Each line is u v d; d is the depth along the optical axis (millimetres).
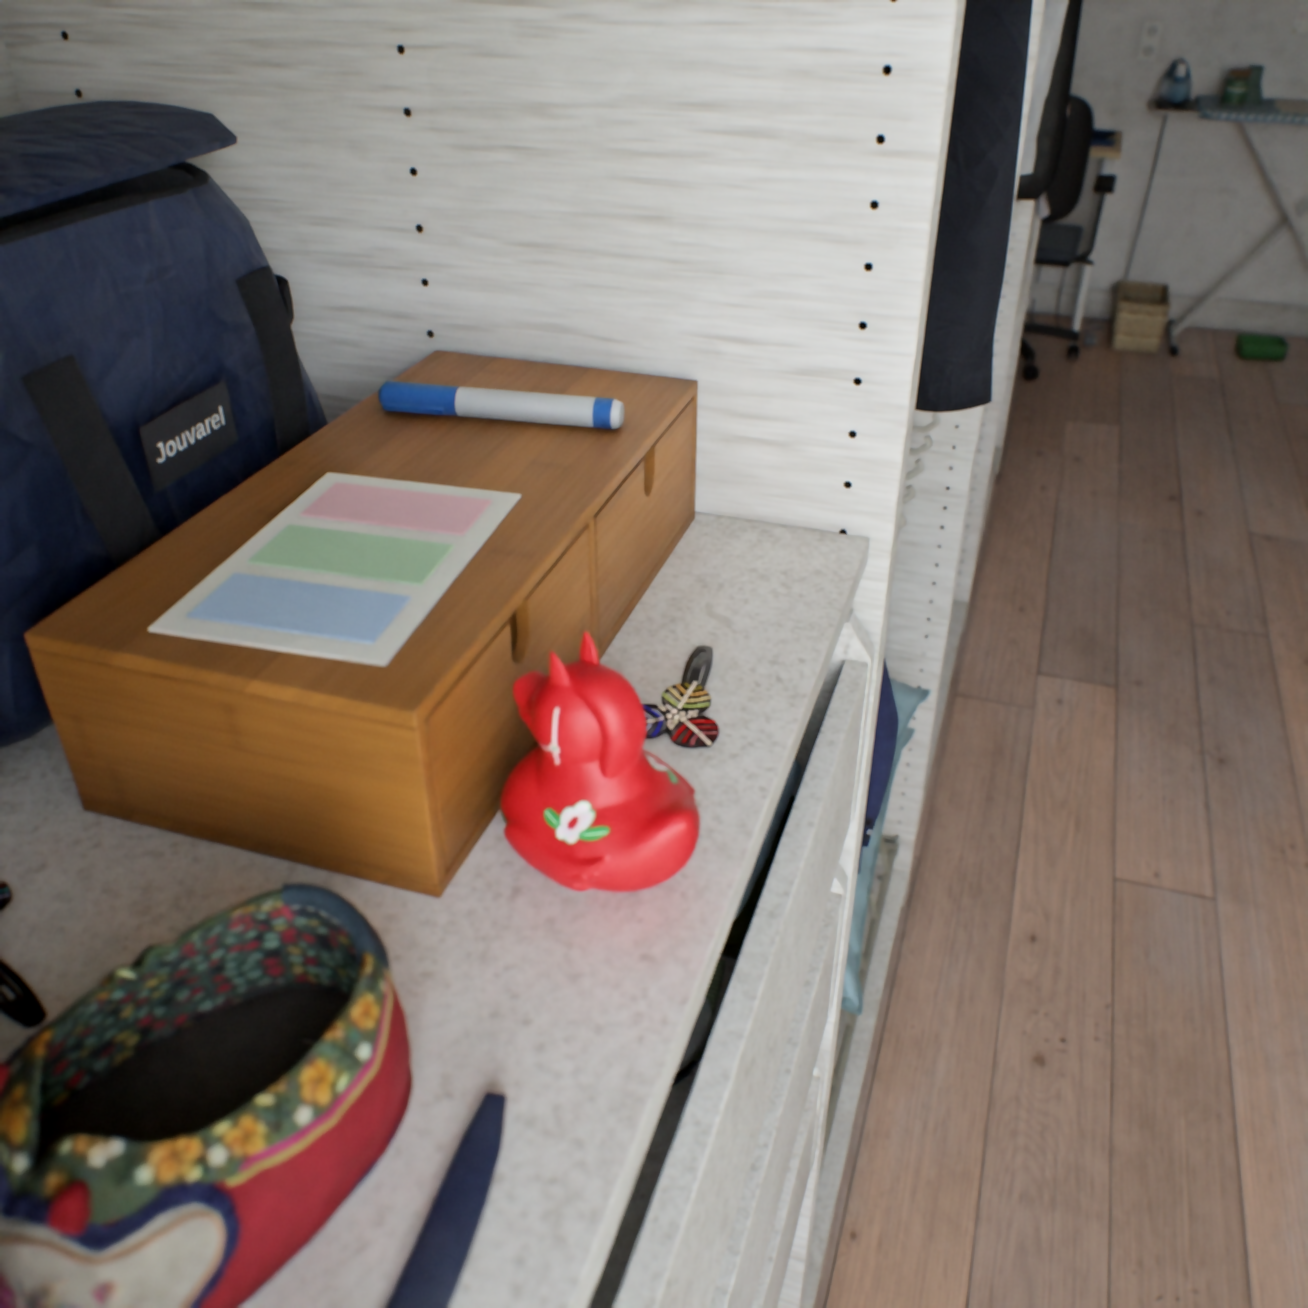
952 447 1725
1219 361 4662
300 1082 339
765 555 708
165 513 595
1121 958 2096
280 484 580
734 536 729
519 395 638
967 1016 1990
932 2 572
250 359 644
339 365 785
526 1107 391
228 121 720
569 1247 351
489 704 485
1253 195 4715
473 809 488
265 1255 337
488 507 556
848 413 692
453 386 648
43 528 522
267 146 720
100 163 556
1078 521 3511
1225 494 3662
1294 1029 1967
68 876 482
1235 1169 1754
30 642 468
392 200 713
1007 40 966
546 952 448
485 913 464
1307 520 3515
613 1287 523
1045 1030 1965
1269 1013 1994
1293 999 2019
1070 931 2149
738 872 483
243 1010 411
